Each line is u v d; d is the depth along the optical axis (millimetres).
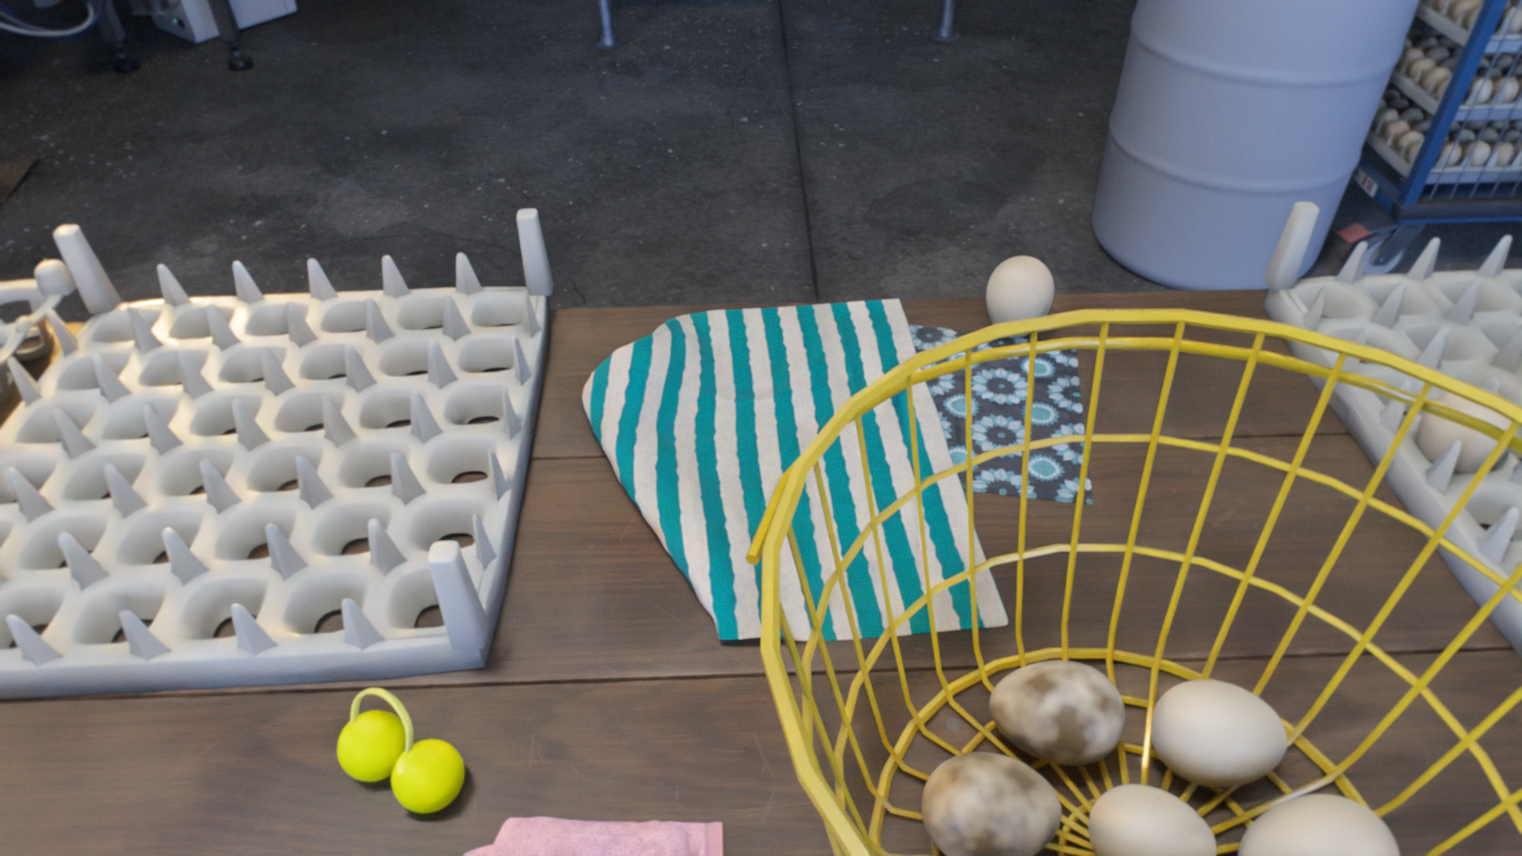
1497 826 427
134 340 655
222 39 3007
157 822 436
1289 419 626
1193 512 567
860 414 391
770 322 708
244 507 547
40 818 438
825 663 375
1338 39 1716
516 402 612
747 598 511
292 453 585
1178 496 577
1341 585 527
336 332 689
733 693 481
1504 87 1862
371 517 551
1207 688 423
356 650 475
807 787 258
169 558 506
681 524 537
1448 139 2029
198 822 436
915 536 555
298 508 546
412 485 547
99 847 428
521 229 667
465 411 626
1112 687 428
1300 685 481
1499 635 502
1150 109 1938
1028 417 429
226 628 514
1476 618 386
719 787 445
